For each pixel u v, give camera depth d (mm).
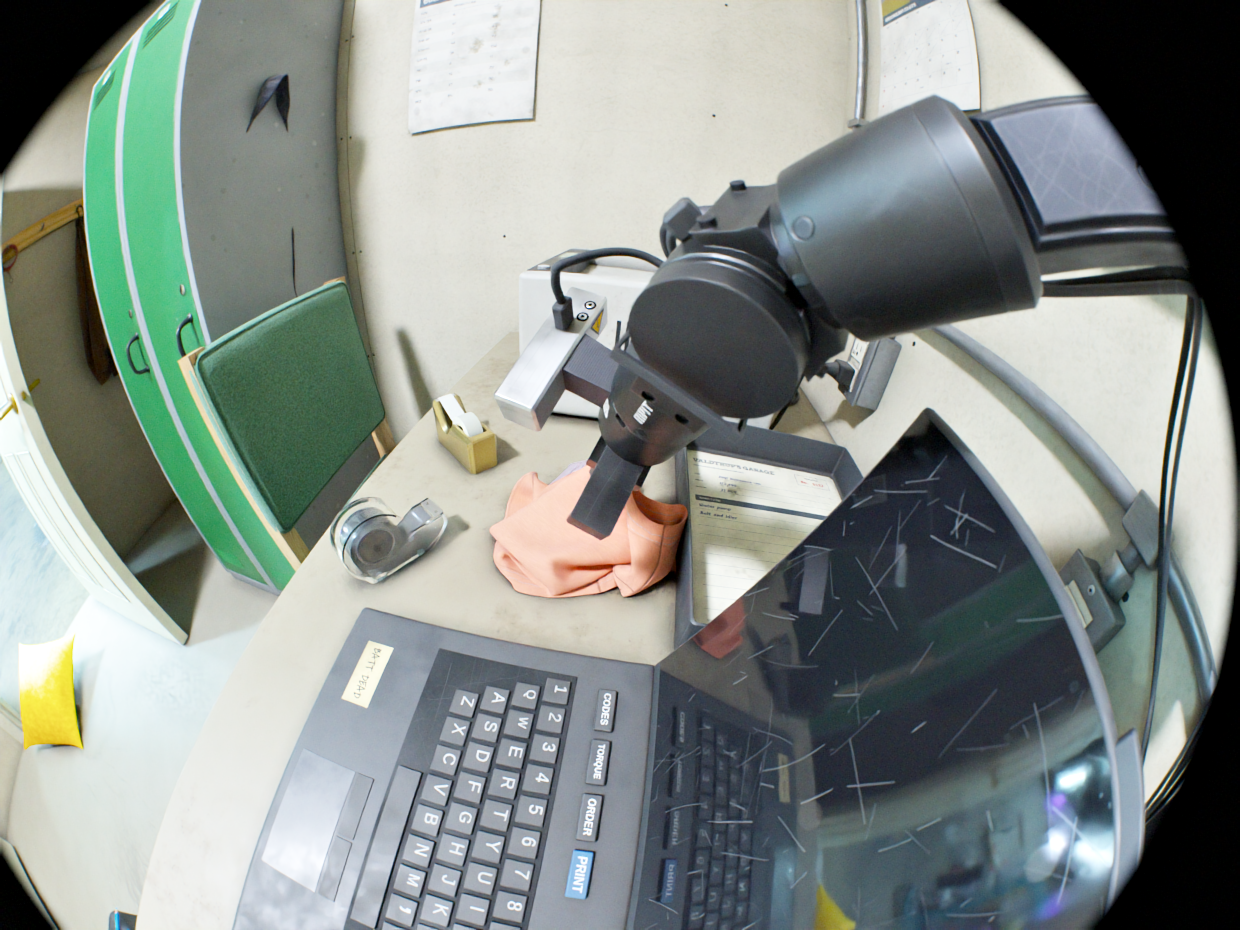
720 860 123
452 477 452
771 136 483
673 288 98
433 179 648
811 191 65
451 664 265
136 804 479
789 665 149
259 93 299
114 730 608
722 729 171
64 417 694
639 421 190
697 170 572
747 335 98
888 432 430
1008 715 52
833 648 129
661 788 192
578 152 586
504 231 722
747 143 508
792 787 114
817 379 663
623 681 264
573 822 192
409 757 213
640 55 417
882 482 132
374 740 217
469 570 355
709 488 450
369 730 222
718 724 176
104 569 659
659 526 339
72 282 512
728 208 95
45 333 463
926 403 348
